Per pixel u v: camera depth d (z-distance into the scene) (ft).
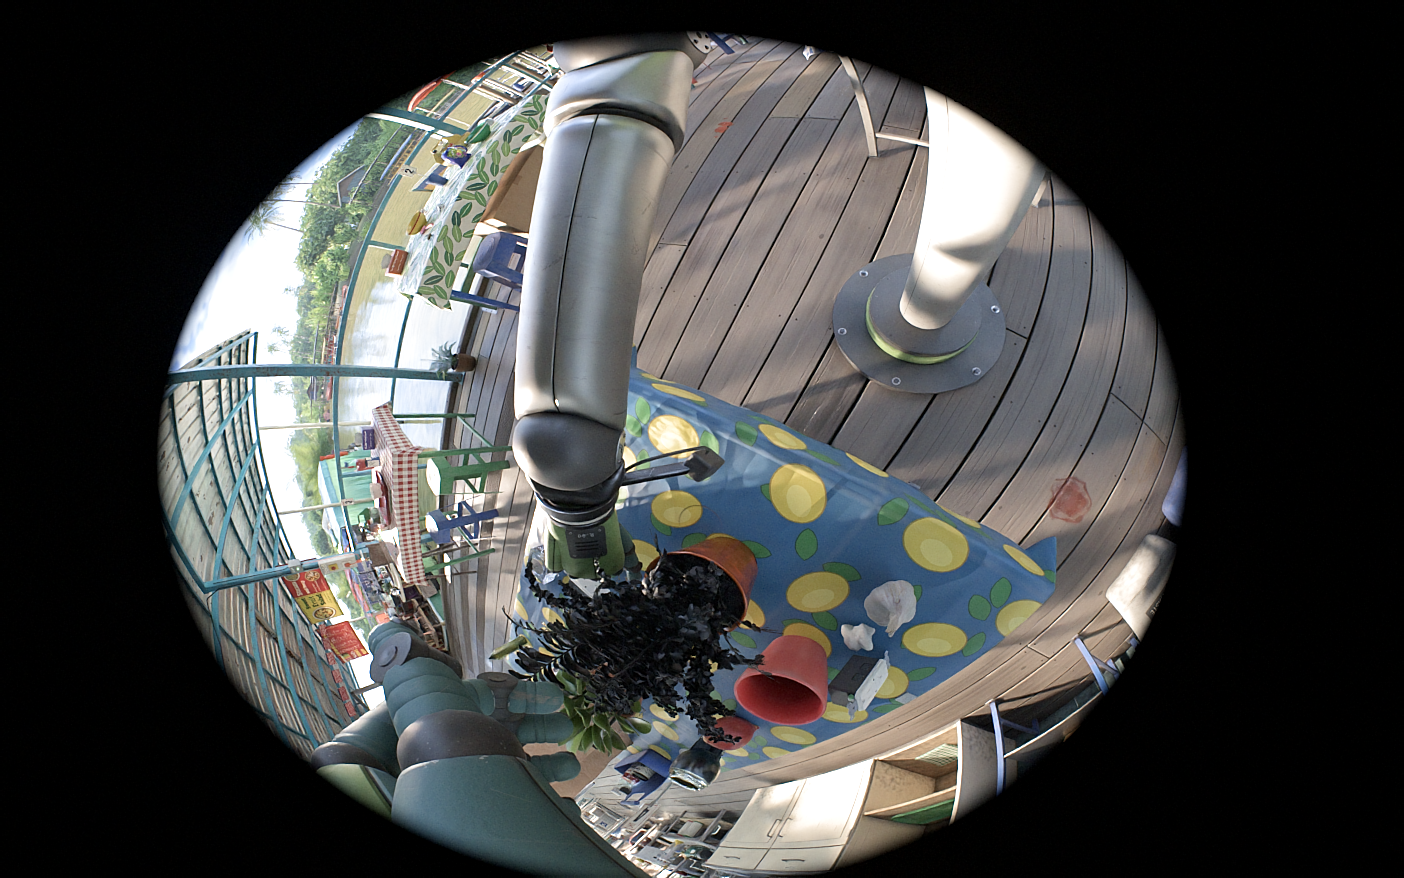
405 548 4.998
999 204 0.506
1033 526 2.071
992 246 0.796
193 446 3.158
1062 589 1.793
